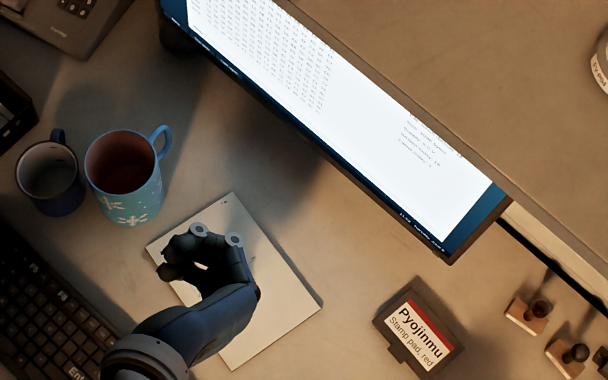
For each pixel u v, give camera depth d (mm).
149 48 1157
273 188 1085
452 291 1049
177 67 1148
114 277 1013
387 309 1014
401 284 1047
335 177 1100
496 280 1061
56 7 1133
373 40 580
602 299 1061
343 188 1095
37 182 1052
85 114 1103
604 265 529
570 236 535
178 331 725
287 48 848
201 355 787
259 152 1105
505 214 1042
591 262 539
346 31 581
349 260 1053
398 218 963
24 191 965
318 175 1099
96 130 1095
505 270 1068
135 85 1129
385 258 1059
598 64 574
